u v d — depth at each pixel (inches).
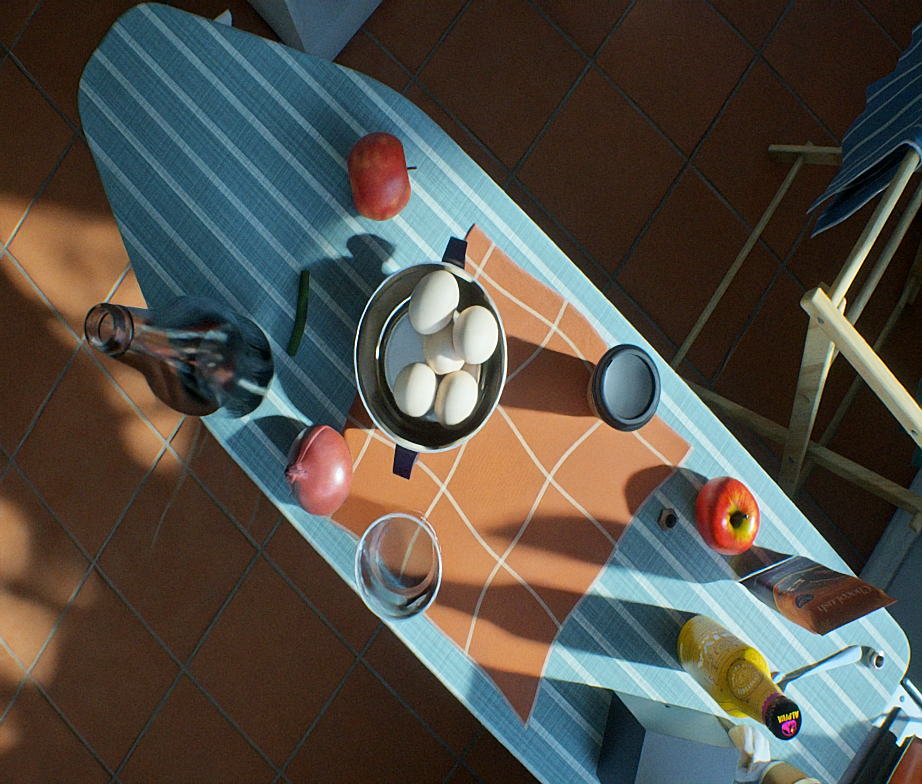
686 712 28.91
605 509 29.96
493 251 30.26
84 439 64.92
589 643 29.83
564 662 29.81
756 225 65.40
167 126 30.48
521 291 30.21
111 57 30.59
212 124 30.48
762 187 65.51
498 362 28.34
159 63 30.57
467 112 65.72
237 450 30.08
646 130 65.66
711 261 65.31
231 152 30.44
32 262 65.41
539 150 65.61
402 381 28.08
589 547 29.88
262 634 64.39
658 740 25.51
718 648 25.64
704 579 29.89
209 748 64.08
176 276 30.29
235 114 30.49
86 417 64.97
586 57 65.95
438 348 27.77
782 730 20.83
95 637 64.38
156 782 63.98
